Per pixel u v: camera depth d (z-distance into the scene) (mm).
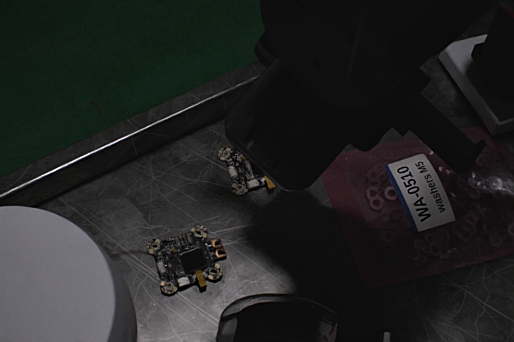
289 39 279
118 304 407
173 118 528
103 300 403
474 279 492
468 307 480
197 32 1742
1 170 1486
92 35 1720
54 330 391
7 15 1747
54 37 1711
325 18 258
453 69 588
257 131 316
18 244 420
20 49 1684
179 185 524
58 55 1678
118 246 493
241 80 549
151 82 1644
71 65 1662
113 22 1748
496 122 550
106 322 396
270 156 314
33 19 1743
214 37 1735
